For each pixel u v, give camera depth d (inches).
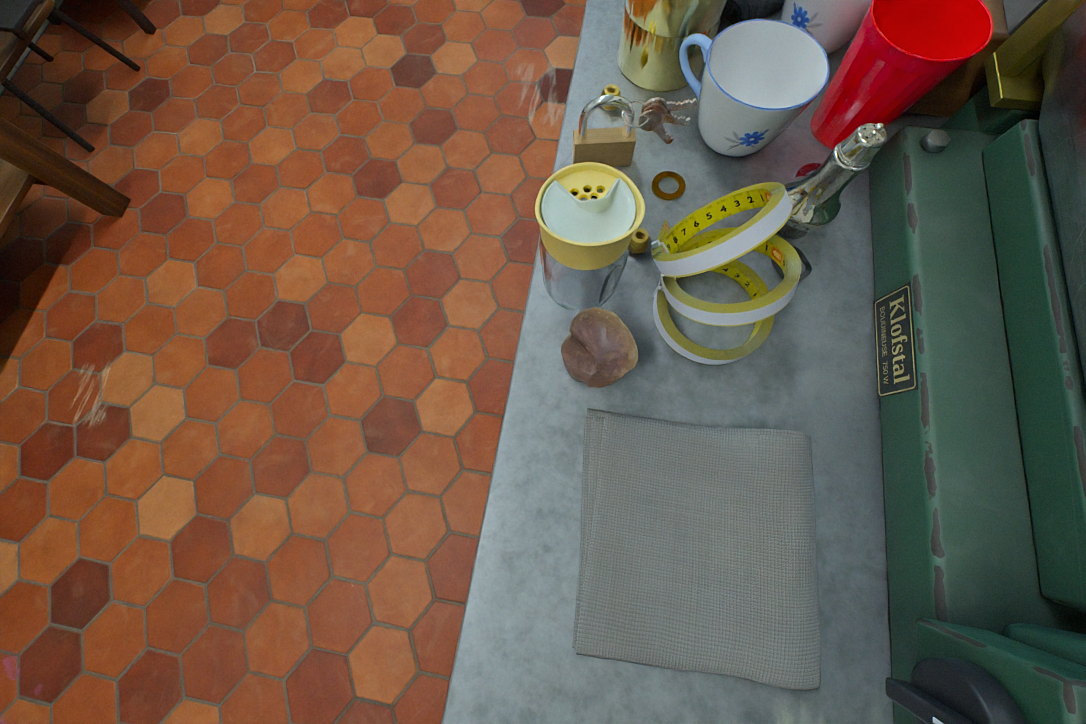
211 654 39.92
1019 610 8.57
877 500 10.70
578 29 60.46
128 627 40.87
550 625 10.21
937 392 9.86
